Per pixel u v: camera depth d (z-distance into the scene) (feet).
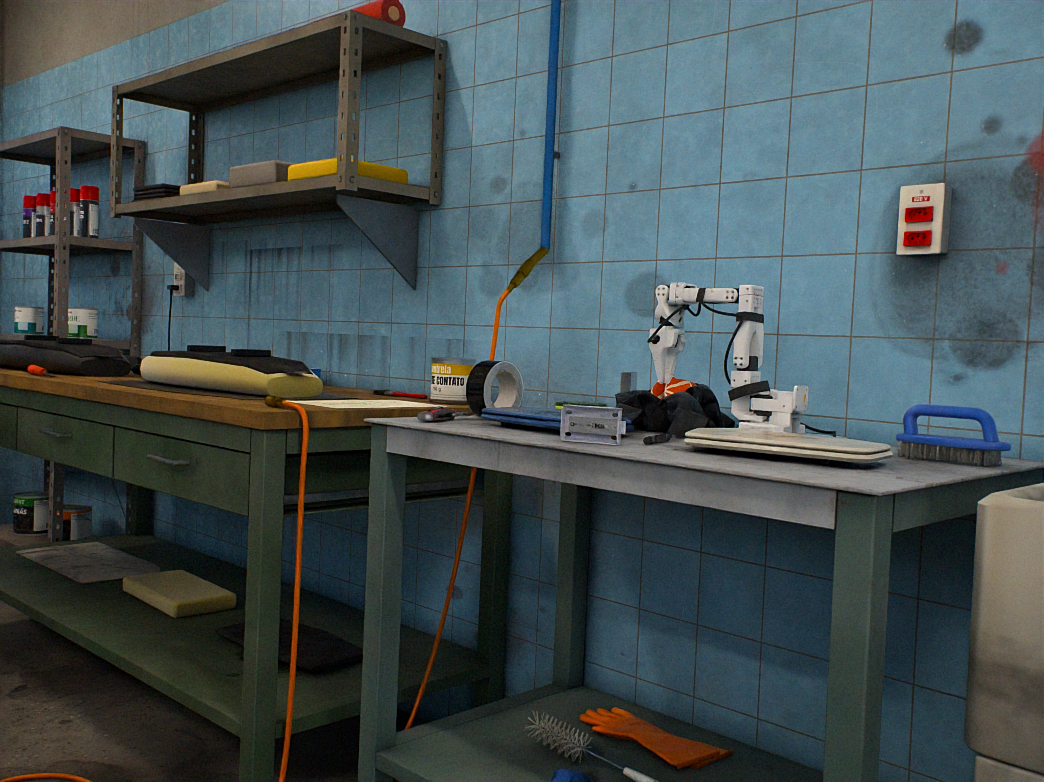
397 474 6.098
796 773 6.084
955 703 5.630
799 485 4.126
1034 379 5.339
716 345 6.704
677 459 4.634
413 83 8.892
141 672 7.549
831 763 4.039
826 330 6.155
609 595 7.348
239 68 9.783
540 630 7.831
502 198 8.116
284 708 6.845
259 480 6.400
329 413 6.660
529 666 7.914
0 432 9.571
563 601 7.388
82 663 9.948
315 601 9.575
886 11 5.898
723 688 6.674
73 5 13.926
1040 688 3.718
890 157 5.878
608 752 6.258
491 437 5.350
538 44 7.835
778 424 5.517
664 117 6.999
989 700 3.841
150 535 12.274
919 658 5.767
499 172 8.140
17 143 12.727
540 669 7.832
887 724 5.900
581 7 7.528
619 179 7.277
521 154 7.966
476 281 8.332
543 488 7.803
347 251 9.581
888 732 5.896
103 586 9.823
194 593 9.129
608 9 7.347
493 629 7.931
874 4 5.949
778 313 6.383
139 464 7.579
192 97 11.116
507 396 6.589
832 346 6.128
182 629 8.531
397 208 8.661
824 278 6.164
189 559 11.093
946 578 5.659
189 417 7.026
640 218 7.144
